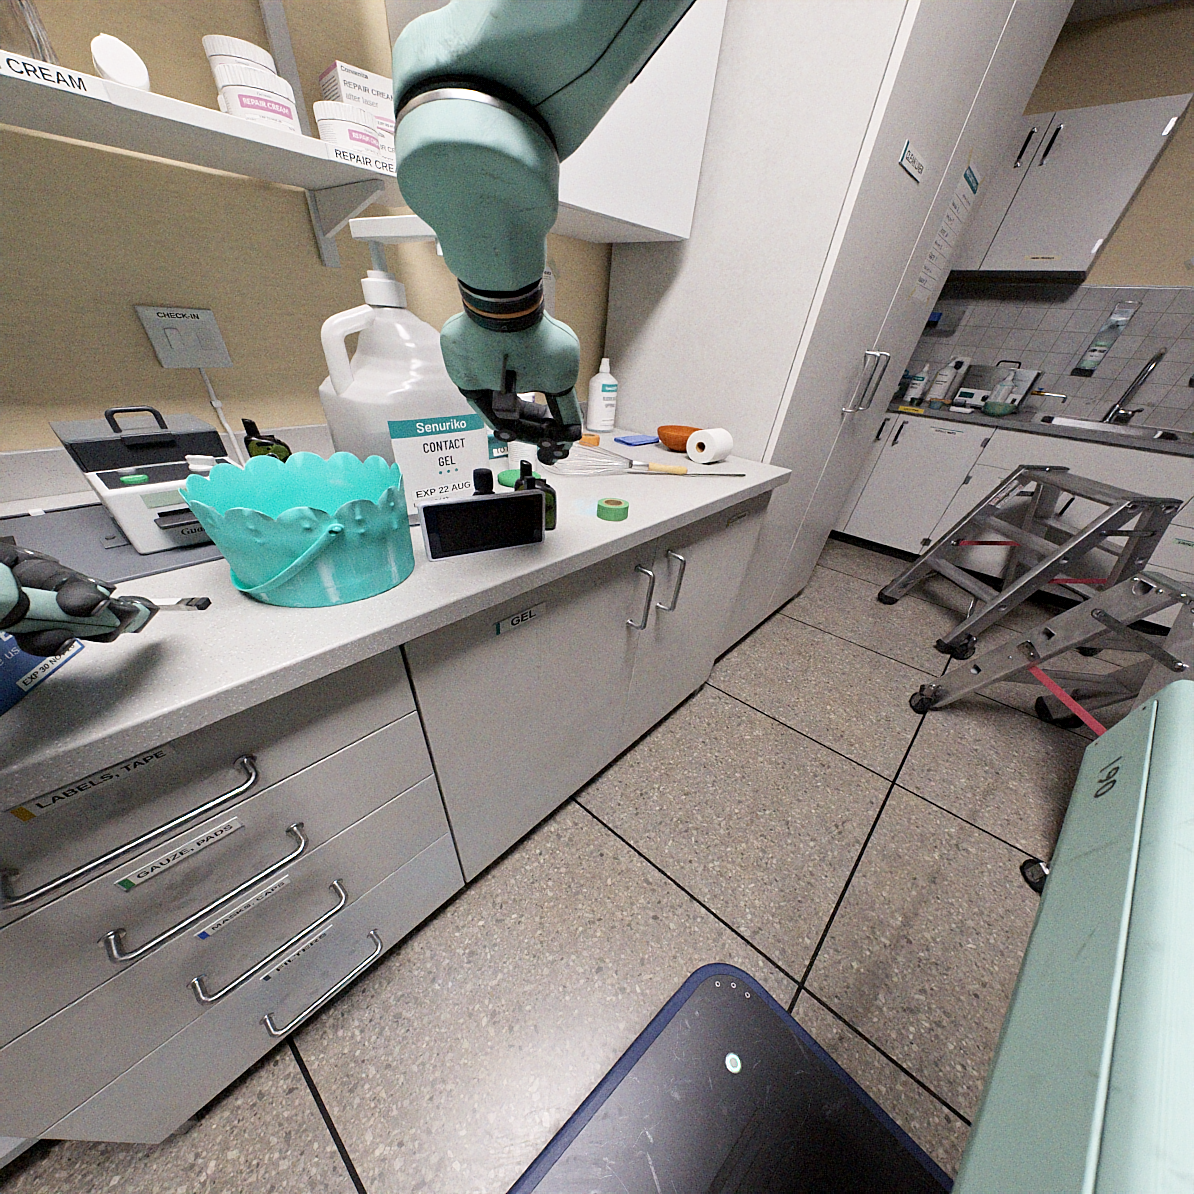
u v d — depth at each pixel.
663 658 1.109
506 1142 0.695
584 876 1.034
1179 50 1.730
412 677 0.534
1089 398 2.256
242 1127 0.690
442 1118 0.712
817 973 0.906
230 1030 0.609
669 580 0.913
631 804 1.196
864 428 1.537
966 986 0.905
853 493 2.604
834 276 0.872
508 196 0.253
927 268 1.216
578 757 1.026
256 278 0.698
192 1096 0.619
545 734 0.851
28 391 0.596
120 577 0.469
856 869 1.089
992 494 1.863
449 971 0.869
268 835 0.492
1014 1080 0.141
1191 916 0.140
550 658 0.732
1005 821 1.227
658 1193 0.518
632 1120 0.564
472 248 0.280
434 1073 0.753
